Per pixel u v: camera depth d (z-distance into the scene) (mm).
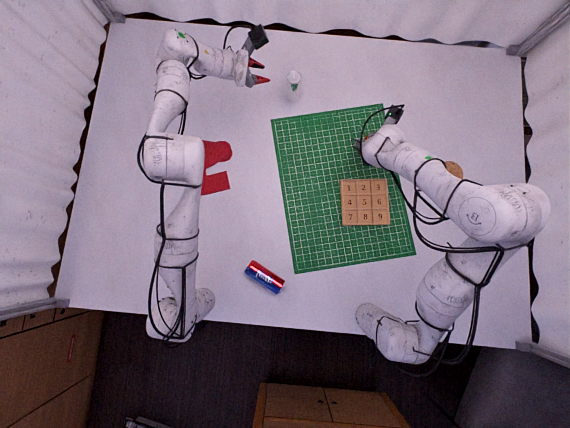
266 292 998
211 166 1066
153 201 1046
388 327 697
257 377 1738
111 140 1080
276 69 1127
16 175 831
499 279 1007
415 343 663
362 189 1044
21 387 1205
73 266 1009
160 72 613
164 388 1727
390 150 628
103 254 1016
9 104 802
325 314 987
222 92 1112
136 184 1055
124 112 1098
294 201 1045
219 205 1044
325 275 1007
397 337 667
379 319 772
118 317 1788
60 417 1443
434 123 1095
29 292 929
